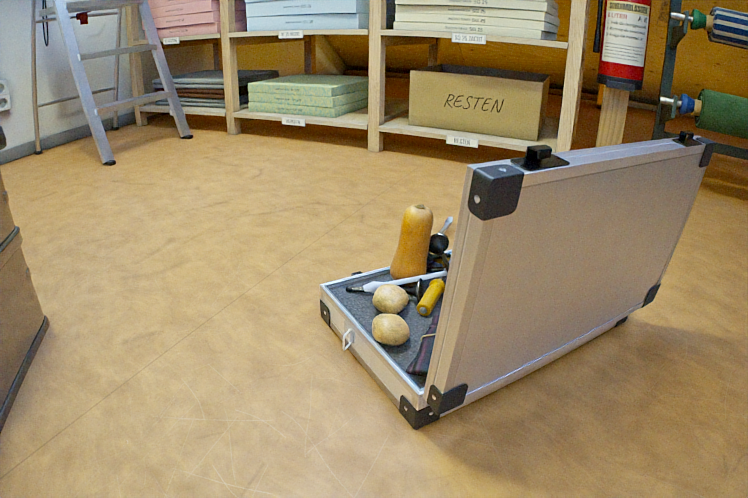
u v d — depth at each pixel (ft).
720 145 4.759
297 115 5.964
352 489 1.527
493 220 1.225
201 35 5.955
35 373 1.932
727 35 3.594
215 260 3.055
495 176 1.143
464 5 4.482
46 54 5.712
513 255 1.353
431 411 1.785
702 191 4.656
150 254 3.112
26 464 1.448
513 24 4.368
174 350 2.193
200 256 3.102
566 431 1.747
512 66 11.284
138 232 3.440
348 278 2.492
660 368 2.057
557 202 1.338
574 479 1.524
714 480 1.412
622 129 4.795
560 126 4.481
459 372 1.539
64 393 1.840
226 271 2.925
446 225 3.451
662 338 2.277
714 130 4.064
